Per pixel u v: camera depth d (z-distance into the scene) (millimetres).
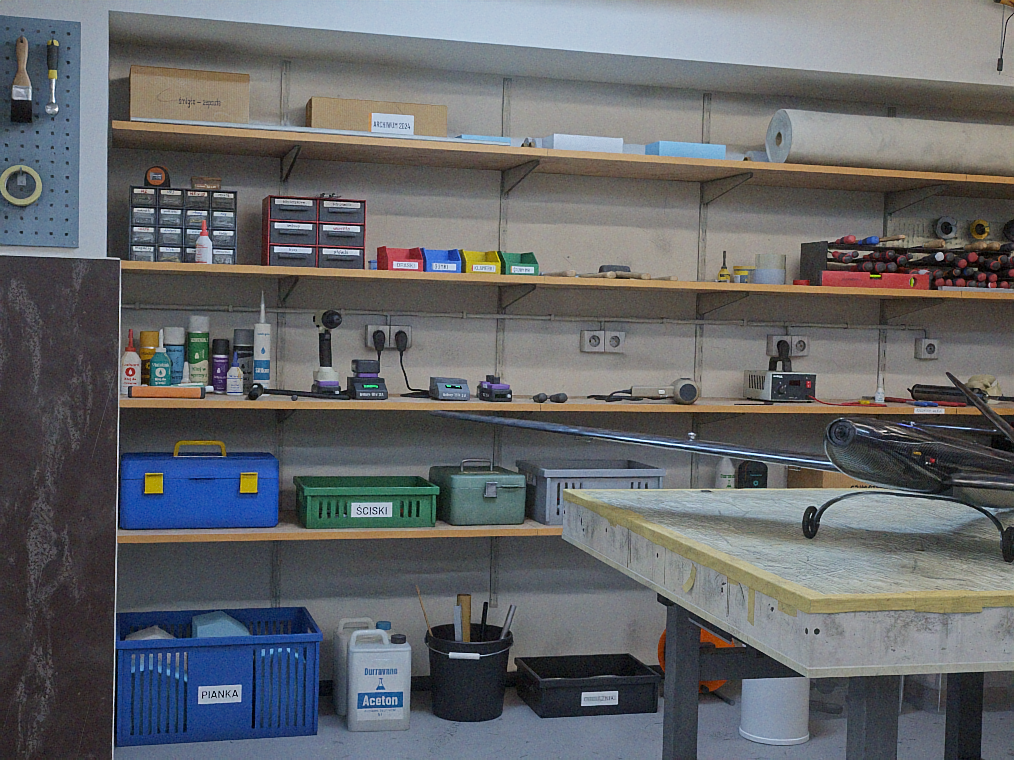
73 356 2126
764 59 4253
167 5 3761
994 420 3182
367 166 4404
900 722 4326
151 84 4022
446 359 4506
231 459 3964
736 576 2184
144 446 4257
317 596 4428
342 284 4400
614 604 4710
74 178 3706
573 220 4602
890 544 2457
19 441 2110
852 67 4337
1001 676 4496
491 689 4208
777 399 4510
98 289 2131
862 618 1959
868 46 4348
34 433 2116
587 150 4153
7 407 2103
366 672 4063
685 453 4755
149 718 3929
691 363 4745
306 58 4327
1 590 2114
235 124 3845
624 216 4651
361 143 3924
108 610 2159
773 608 2056
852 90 4645
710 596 2292
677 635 2995
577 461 4507
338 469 4426
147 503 3900
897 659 1975
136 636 4136
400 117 4237
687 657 3003
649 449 4718
